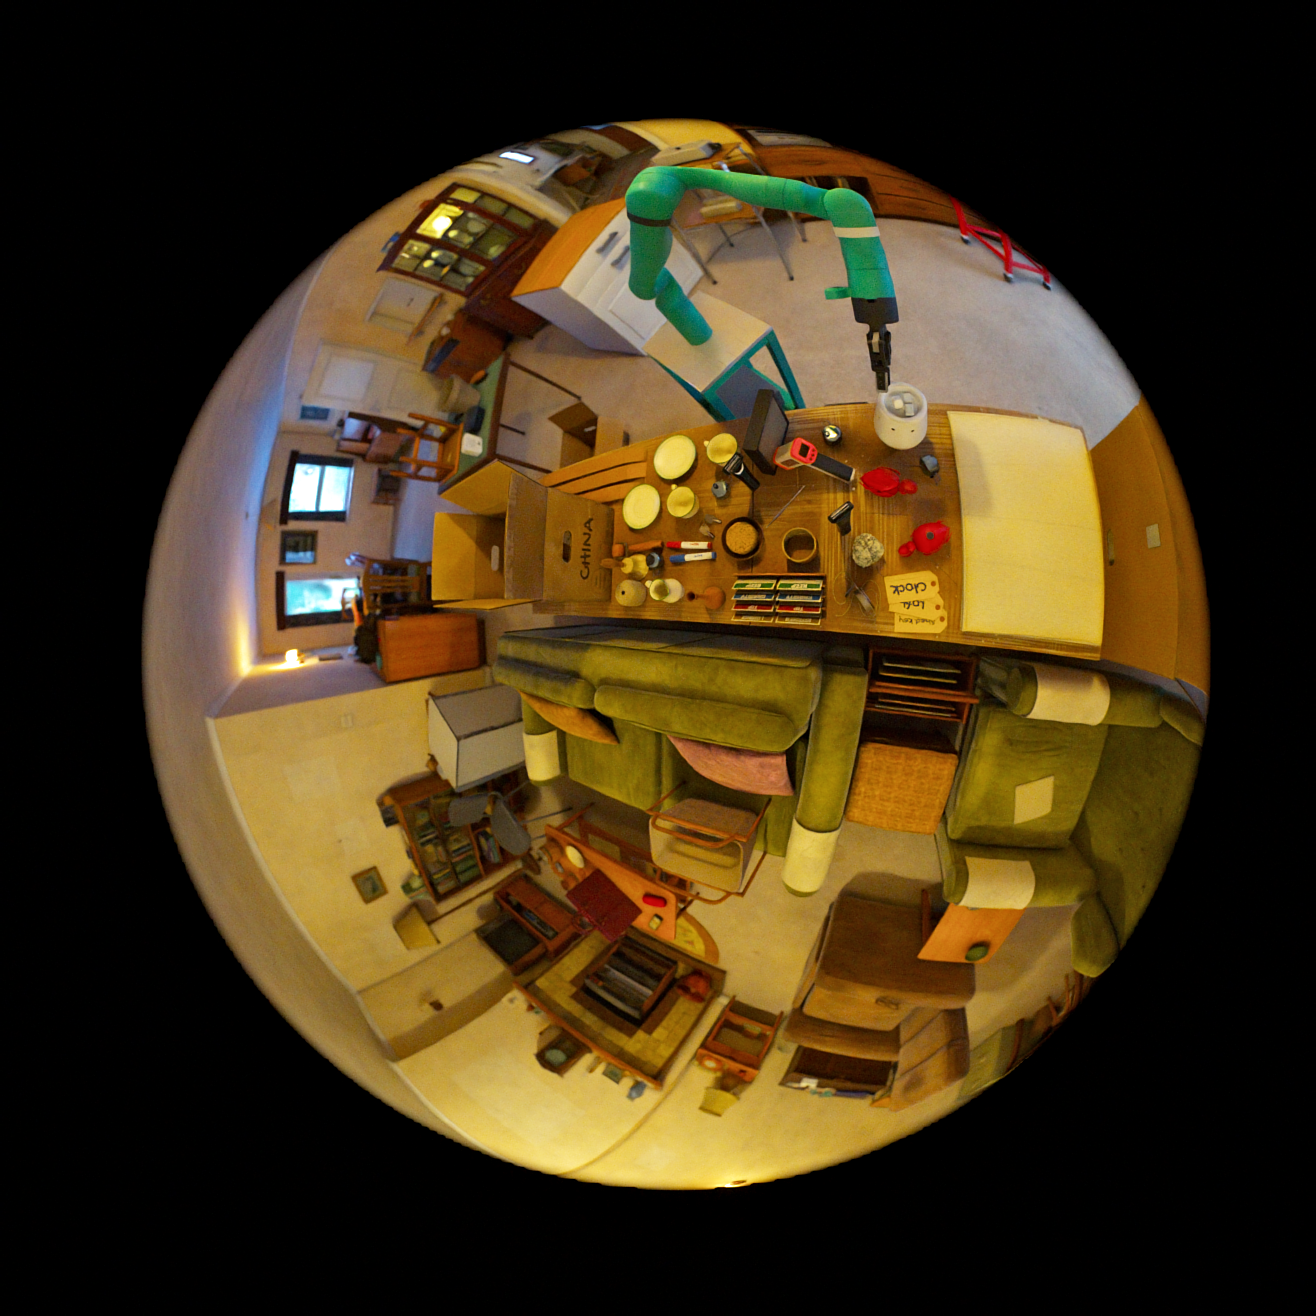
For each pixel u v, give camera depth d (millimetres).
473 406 1425
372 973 1474
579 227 897
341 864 1569
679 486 883
